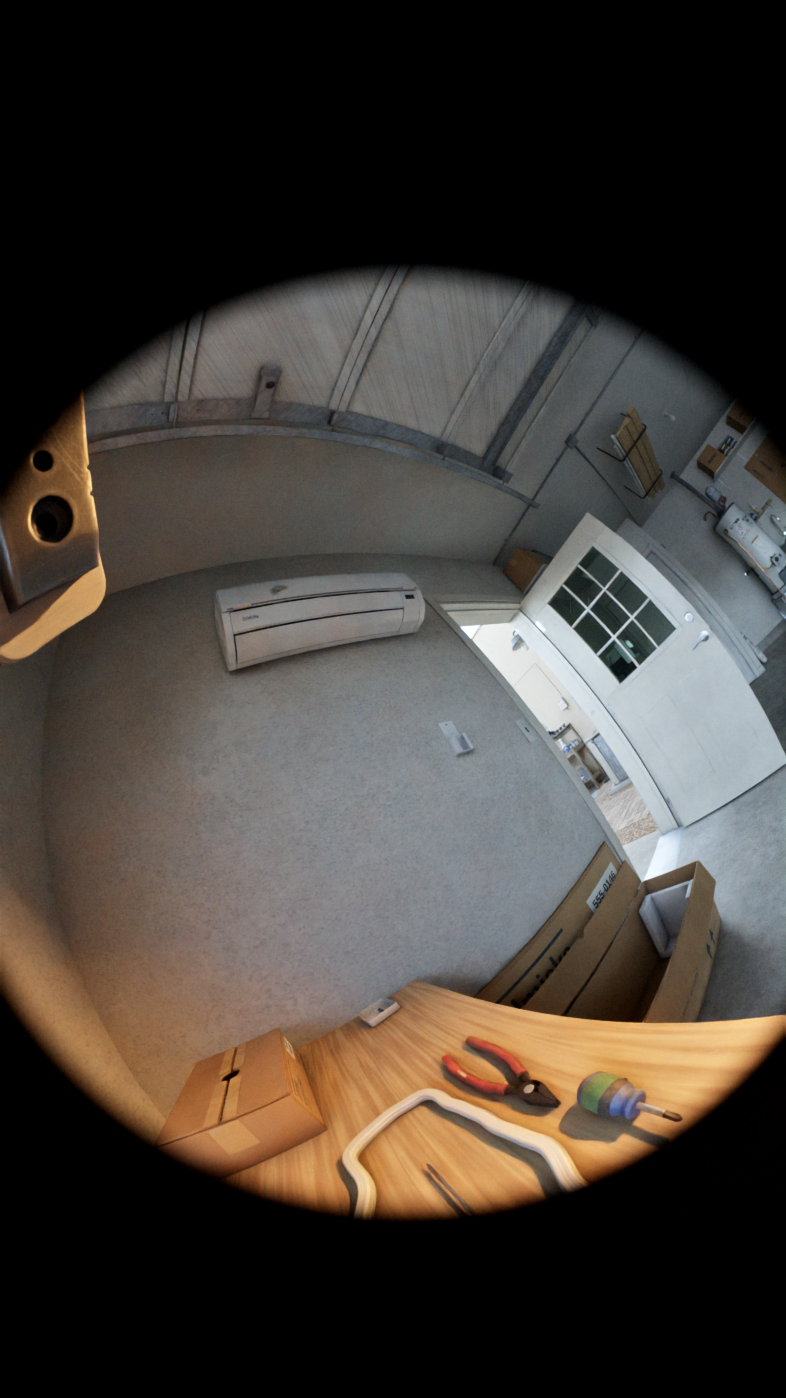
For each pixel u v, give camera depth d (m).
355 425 0.689
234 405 0.420
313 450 0.920
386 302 0.248
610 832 1.143
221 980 0.469
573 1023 0.203
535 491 1.757
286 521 1.202
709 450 1.337
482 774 1.065
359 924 0.673
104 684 0.686
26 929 0.199
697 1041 0.079
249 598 0.836
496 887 0.852
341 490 1.200
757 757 0.983
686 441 1.391
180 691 0.803
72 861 0.420
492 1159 0.075
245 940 0.550
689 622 1.167
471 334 0.408
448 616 1.528
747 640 2.047
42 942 0.226
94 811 0.516
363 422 0.689
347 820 0.812
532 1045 0.205
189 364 0.226
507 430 0.912
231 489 0.882
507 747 1.183
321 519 1.303
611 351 0.538
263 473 0.902
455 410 0.752
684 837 1.391
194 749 0.739
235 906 0.584
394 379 0.556
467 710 1.209
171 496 0.725
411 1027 0.370
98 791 0.546
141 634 0.835
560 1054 0.168
